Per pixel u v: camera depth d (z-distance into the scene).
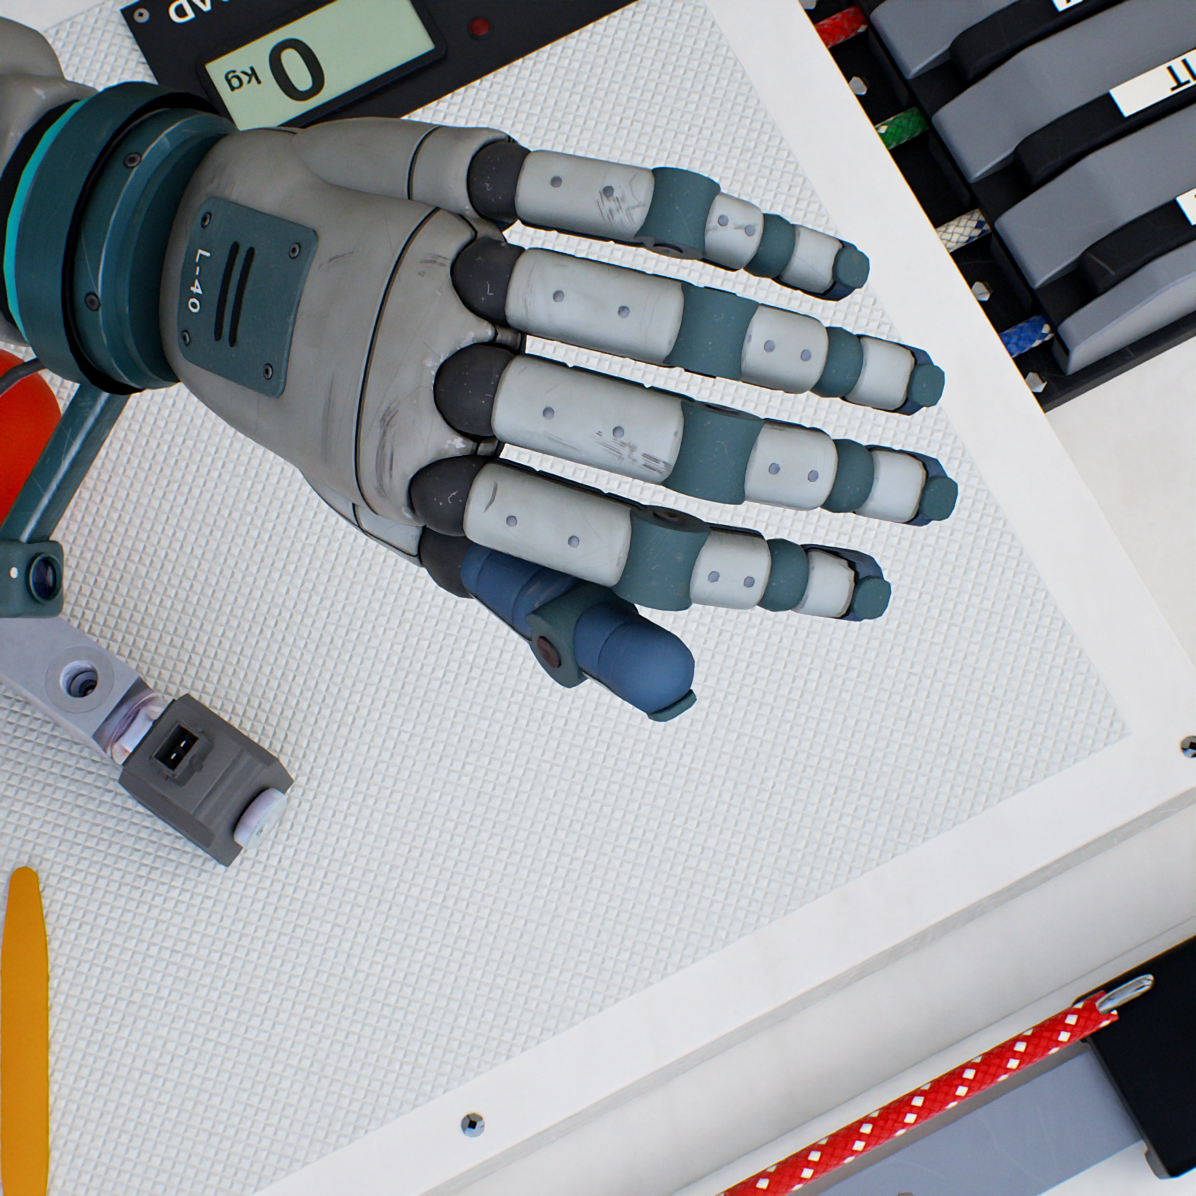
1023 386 1.039
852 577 0.579
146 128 0.628
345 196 0.598
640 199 0.568
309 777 1.015
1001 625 1.016
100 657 0.969
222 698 1.024
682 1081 1.026
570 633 0.580
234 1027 0.994
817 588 0.577
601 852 1.003
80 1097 0.990
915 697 1.011
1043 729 1.006
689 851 1.001
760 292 1.052
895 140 1.090
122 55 1.089
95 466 1.048
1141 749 1.004
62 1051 0.995
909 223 1.057
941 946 1.034
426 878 1.004
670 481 0.562
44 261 0.622
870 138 1.067
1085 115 1.046
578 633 0.579
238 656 1.027
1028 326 1.066
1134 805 0.999
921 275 1.052
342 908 1.002
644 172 0.571
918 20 1.075
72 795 1.017
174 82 1.082
